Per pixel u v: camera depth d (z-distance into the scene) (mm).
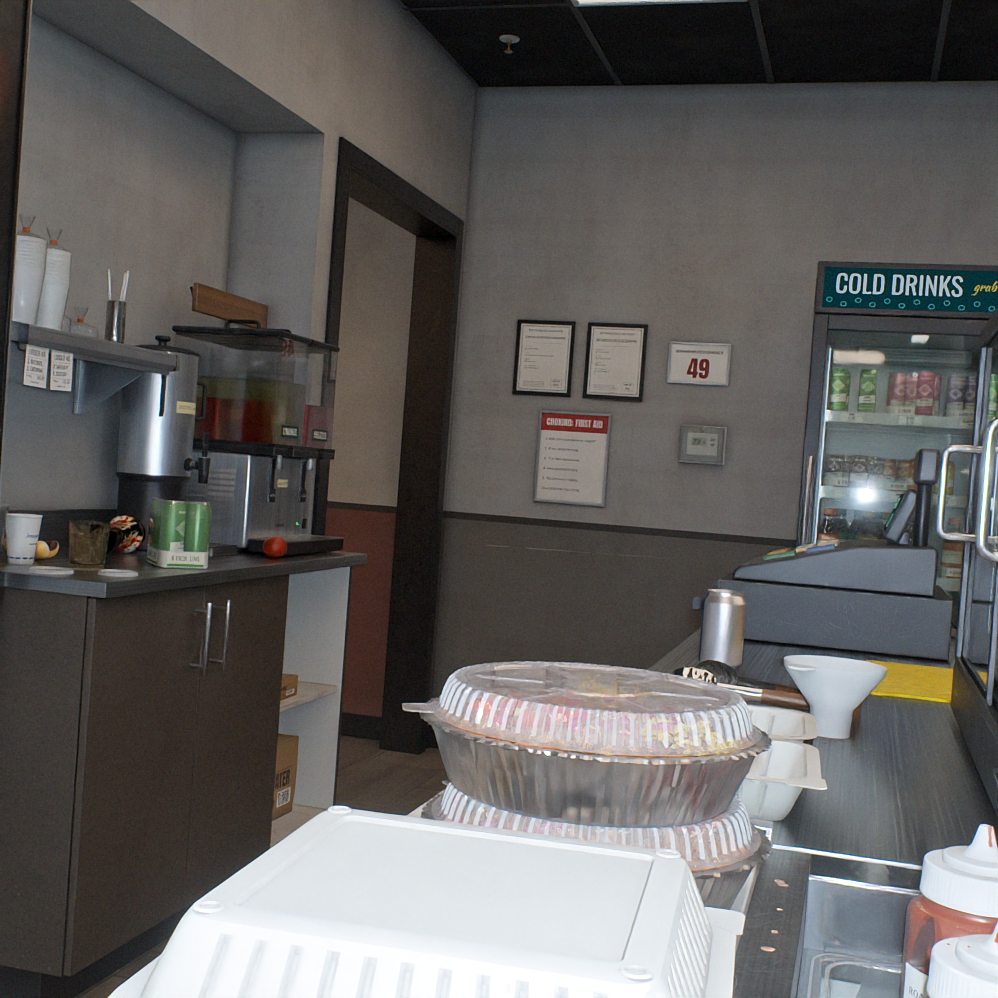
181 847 2988
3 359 2549
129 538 3242
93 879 2642
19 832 2619
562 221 5279
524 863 600
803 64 4795
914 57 4632
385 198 4576
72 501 3356
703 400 5120
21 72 2538
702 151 5121
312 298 3981
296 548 3591
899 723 1577
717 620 1930
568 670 5272
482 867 590
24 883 2616
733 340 5087
